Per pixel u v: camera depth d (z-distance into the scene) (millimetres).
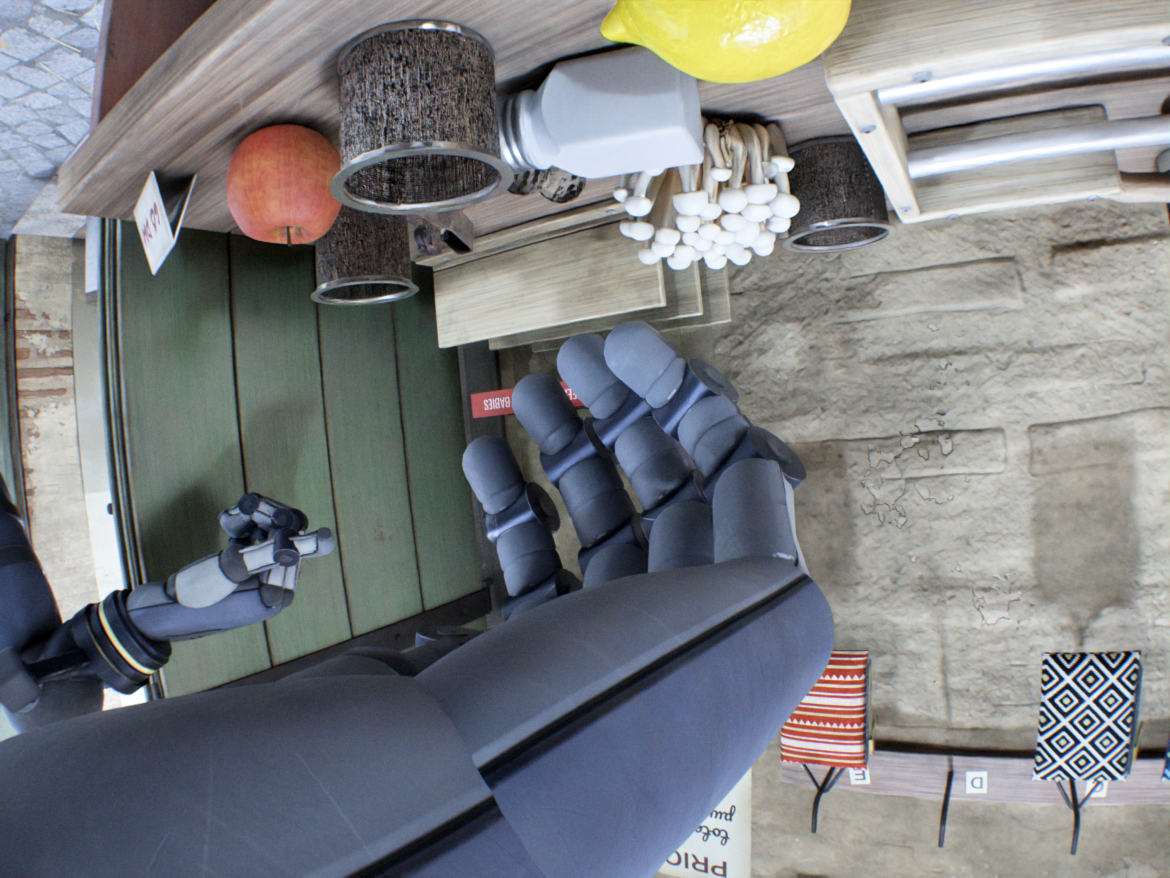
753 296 666
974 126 369
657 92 273
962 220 553
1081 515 517
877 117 242
